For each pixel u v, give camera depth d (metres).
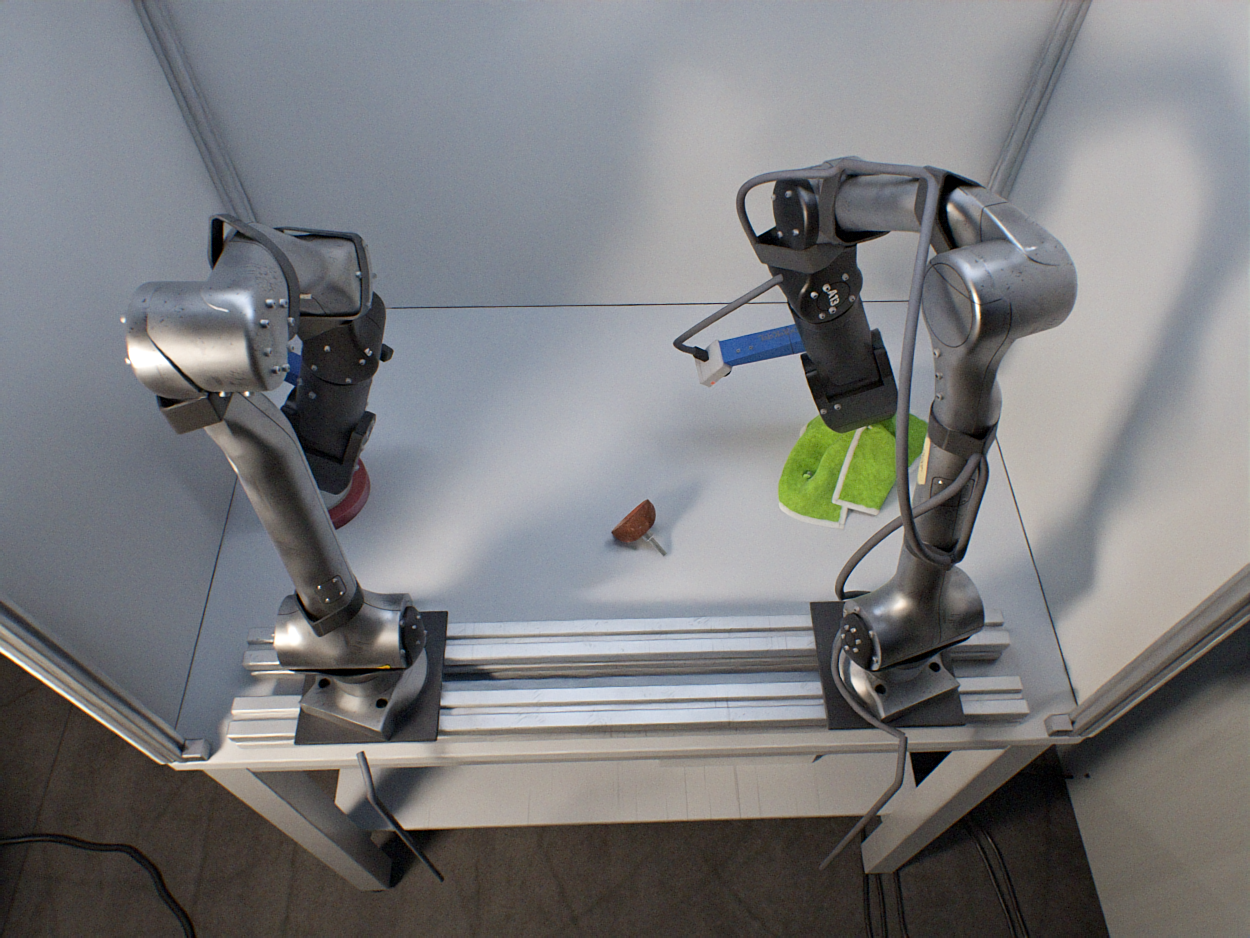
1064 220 0.960
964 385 0.616
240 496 1.074
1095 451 0.907
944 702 0.904
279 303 0.555
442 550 1.039
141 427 0.869
